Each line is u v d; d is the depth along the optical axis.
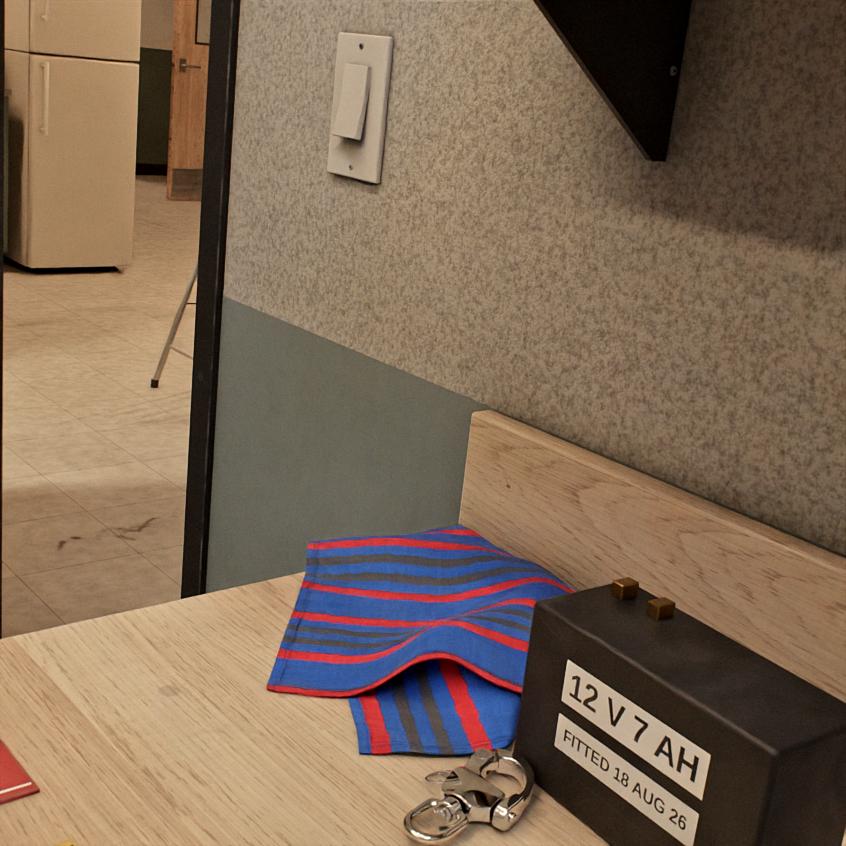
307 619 0.742
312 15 1.011
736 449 0.724
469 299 0.895
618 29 0.680
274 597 0.770
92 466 3.503
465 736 0.630
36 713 0.612
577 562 0.806
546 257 0.830
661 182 0.747
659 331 0.760
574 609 0.581
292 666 0.684
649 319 0.765
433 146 0.909
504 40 0.839
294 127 1.048
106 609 2.654
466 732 0.633
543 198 0.826
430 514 0.957
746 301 0.707
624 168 0.768
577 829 0.567
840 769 0.506
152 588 2.778
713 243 0.721
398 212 0.949
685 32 0.716
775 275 0.690
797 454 0.692
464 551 0.821
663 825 0.526
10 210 6.101
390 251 0.962
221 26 1.108
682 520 0.733
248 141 1.108
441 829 0.556
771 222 0.689
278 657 0.692
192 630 0.716
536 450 0.825
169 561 2.930
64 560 2.872
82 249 6.120
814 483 0.685
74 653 0.674
